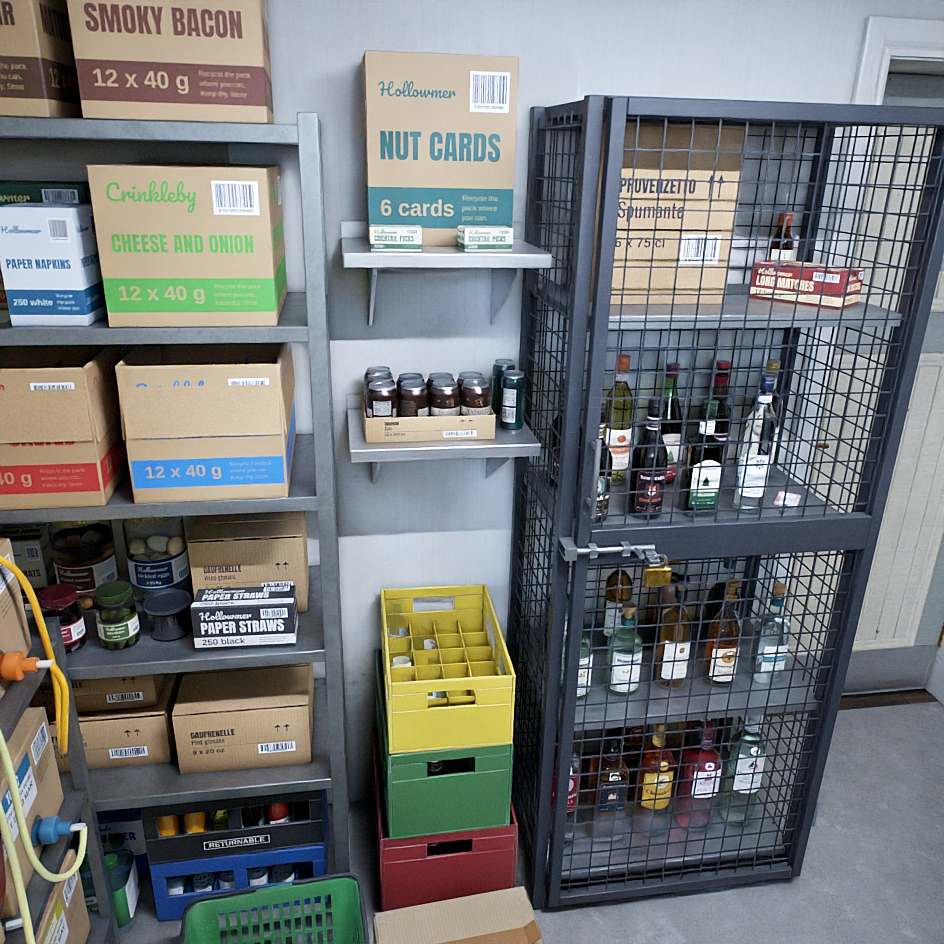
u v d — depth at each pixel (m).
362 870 2.171
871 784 2.516
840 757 2.627
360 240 1.757
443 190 1.646
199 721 1.819
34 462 1.488
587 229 1.453
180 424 1.505
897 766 2.594
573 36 1.735
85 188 1.542
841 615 1.873
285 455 1.567
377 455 1.696
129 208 1.362
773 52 1.812
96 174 1.336
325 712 2.084
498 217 1.683
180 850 1.940
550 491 1.949
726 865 2.098
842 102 1.877
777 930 2.031
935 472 2.628
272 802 1.936
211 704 1.837
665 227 1.620
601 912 2.068
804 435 2.165
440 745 1.833
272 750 1.879
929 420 2.549
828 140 1.872
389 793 1.856
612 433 1.941
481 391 1.735
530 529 2.160
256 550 1.802
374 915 1.814
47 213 1.362
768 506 1.894
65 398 1.454
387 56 1.541
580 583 1.692
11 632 1.489
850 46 1.834
